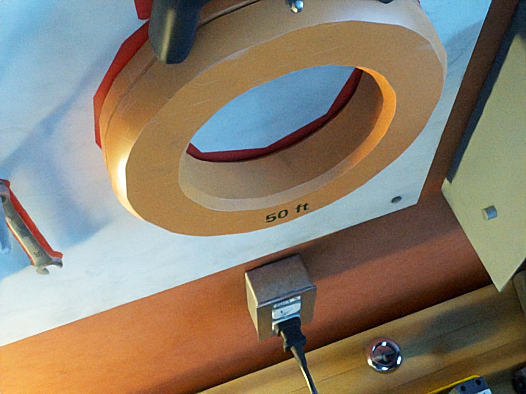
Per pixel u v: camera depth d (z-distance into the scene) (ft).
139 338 2.726
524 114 1.866
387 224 2.653
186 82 1.212
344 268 2.888
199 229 1.681
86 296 2.130
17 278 1.889
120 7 1.225
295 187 1.717
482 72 1.959
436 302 3.865
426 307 3.879
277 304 2.486
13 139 1.414
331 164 1.709
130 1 1.221
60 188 1.613
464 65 1.792
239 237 2.166
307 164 1.738
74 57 1.285
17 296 1.974
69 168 1.562
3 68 1.246
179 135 1.331
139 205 1.491
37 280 1.938
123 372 2.991
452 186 2.442
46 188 1.594
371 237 2.706
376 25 1.264
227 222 1.702
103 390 3.096
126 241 1.933
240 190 1.686
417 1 1.404
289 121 1.720
